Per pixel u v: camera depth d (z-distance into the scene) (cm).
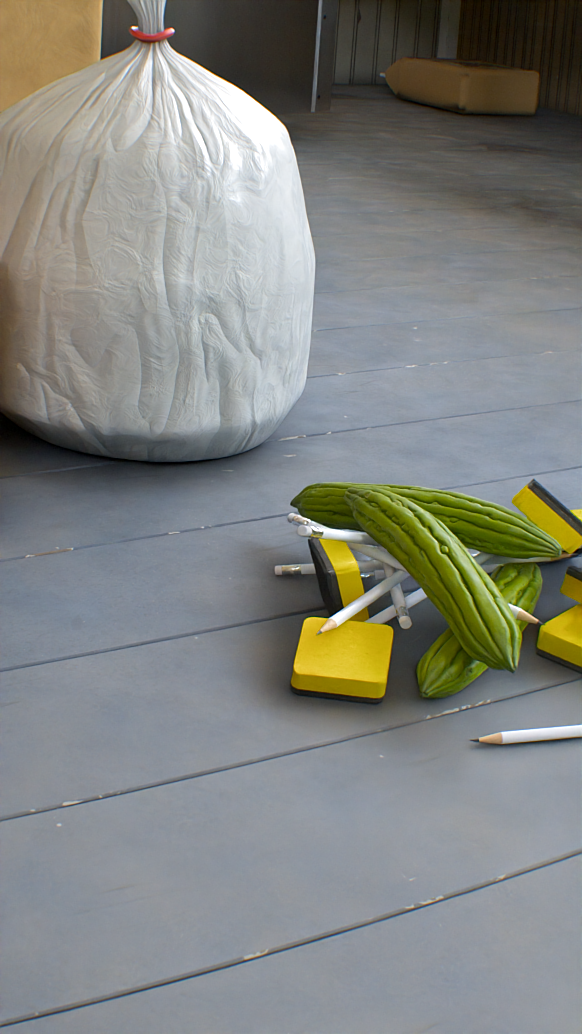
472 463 108.6
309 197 208.5
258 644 80.1
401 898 59.4
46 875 59.3
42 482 100.3
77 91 97.8
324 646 75.7
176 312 94.0
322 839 63.2
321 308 148.5
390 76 345.5
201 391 98.3
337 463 106.9
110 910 57.5
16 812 63.5
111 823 63.3
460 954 55.9
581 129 318.0
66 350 96.9
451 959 55.6
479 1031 51.5
